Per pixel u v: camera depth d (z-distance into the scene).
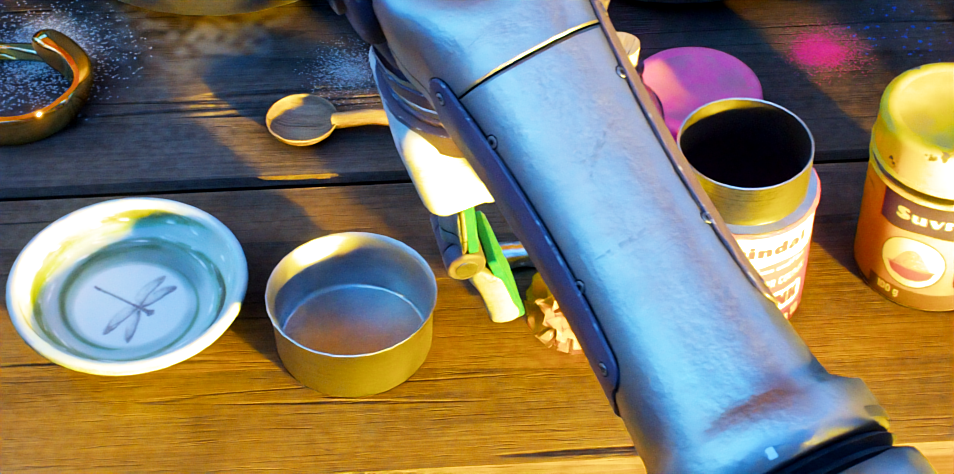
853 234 0.873
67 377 0.817
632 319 0.524
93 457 0.788
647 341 0.521
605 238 0.531
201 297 0.835
